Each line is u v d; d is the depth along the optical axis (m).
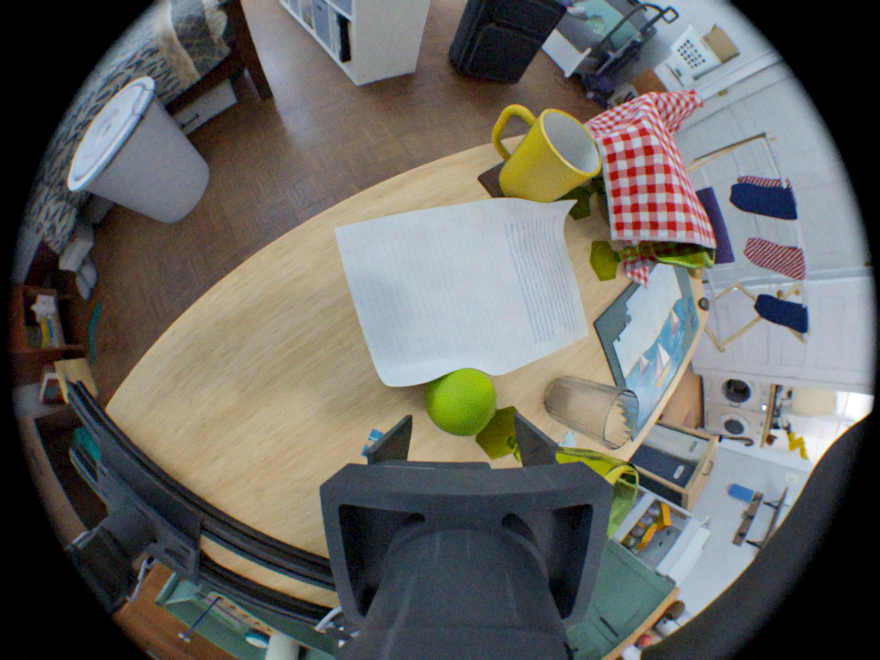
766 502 0.404
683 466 0.868
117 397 0.133
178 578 0.156
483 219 0.251
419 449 0.238
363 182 0.906
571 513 0.067
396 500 0.061
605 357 0.310
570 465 0.071
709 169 0.880
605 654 0.302
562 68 1.242
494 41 0.732
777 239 0.617
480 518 0.058
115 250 0.531
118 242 0.536
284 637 0.190
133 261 0.588
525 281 0.269
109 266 0.521
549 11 0.500
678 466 0.893
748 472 0.646
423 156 0.973
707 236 0.158
